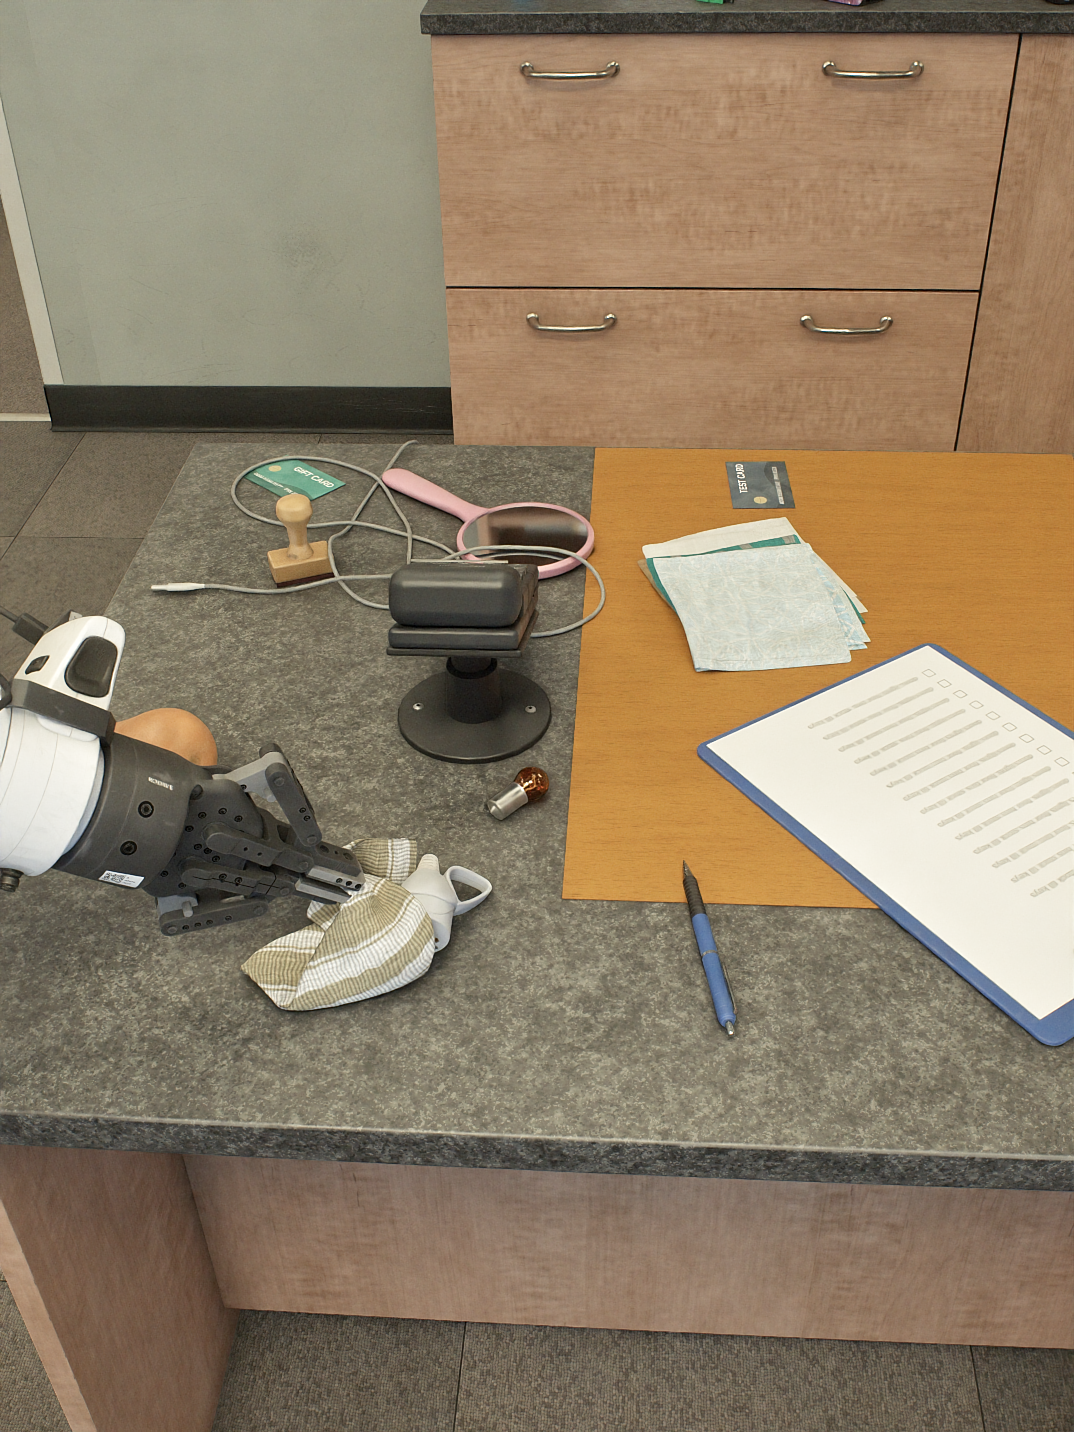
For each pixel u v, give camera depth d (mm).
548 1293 1381
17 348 3456
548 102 2223
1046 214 2271
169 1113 789
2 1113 793
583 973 863
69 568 2660
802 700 1060
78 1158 1043
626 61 2180
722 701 1067
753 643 1108
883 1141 765
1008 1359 1437
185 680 1105
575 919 898
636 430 2542
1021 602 1160
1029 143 2209
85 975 870
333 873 828
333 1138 784
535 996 850
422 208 2774
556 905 908
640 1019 834
